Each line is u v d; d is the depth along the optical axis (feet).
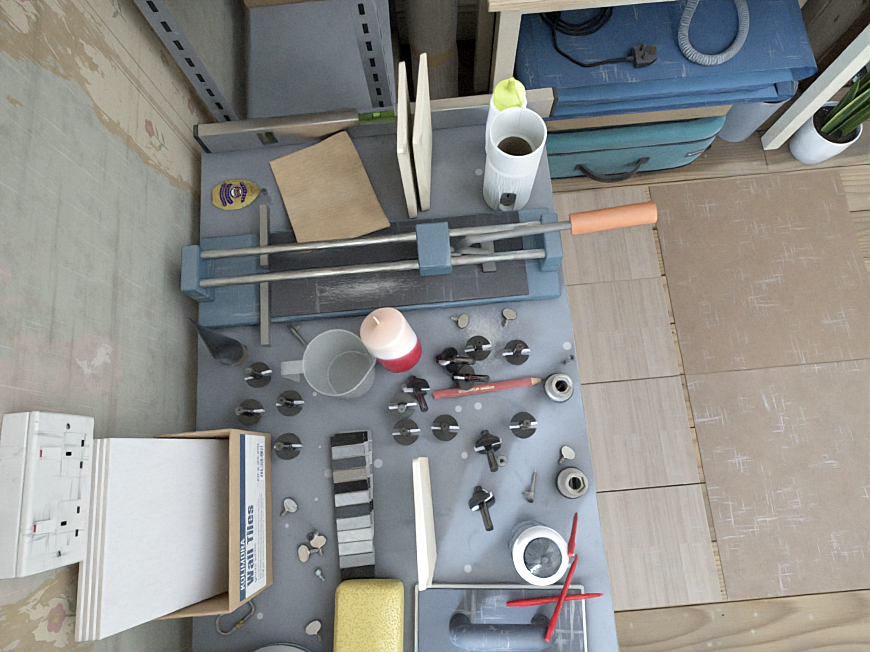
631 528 5.041
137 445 2.111
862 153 5.884
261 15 4.084
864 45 4.450
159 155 2.906
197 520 2.351
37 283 1.942
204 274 2.792
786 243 5.653
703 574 4.938
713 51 4.317
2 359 1.759
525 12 3.800
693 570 4.947
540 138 2.624
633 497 5.104
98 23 2.456
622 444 5.218
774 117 6.007
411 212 2.985
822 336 5.420
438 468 2.749
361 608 2.452
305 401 2.841
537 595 2.551
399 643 2.432
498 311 2.932
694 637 4.829
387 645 2.415
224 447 2.584
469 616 2.536
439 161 3.146
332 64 3.972
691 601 4.888
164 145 2.971
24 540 1.647
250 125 3.029
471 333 2.907
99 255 2.313
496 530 2.675
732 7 4.409
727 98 4.614
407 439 2.694
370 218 2.981
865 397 5.273
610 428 5.255
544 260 2.755
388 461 2.762
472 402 2.822
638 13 4.414
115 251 2.431
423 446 2.775
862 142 5.914
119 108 2.564
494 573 2.629
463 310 2.937
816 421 5.230
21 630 1.738
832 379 5.319
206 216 3.096
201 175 3.159
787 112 5.471
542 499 2.704
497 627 2.350
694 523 5.040
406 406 2.698
